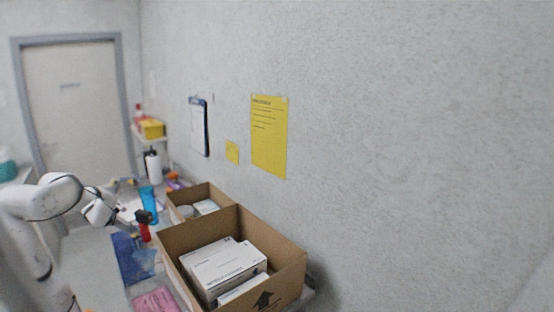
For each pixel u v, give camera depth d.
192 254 0.880
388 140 0.534
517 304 0.329
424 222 0.501
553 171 0.288
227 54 0.967
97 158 2.300
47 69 1.726
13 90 1.521
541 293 0.259
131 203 1.311
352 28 0.530
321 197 0.742
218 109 1.126
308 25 0.625
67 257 1.870
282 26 0.699
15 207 0.414
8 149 1.437
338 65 0.588
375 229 0.611
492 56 0.330
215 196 1.252
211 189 1.273
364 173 0.605
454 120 0.411
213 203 1.251
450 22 0.368
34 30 1.491
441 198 0.462
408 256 0.547
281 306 0.727
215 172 1.308
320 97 0.658
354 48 0.541
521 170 0.331
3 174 1.386
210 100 1.150
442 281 0.483
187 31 1.231
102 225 0.765
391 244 0.580
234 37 0.903
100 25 1.862
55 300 0.483
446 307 0.480
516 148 0.333
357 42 0.531
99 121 2.213
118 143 2.416
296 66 0.698
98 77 2.076
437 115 0.436
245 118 0.966
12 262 0.164
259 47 0.804
